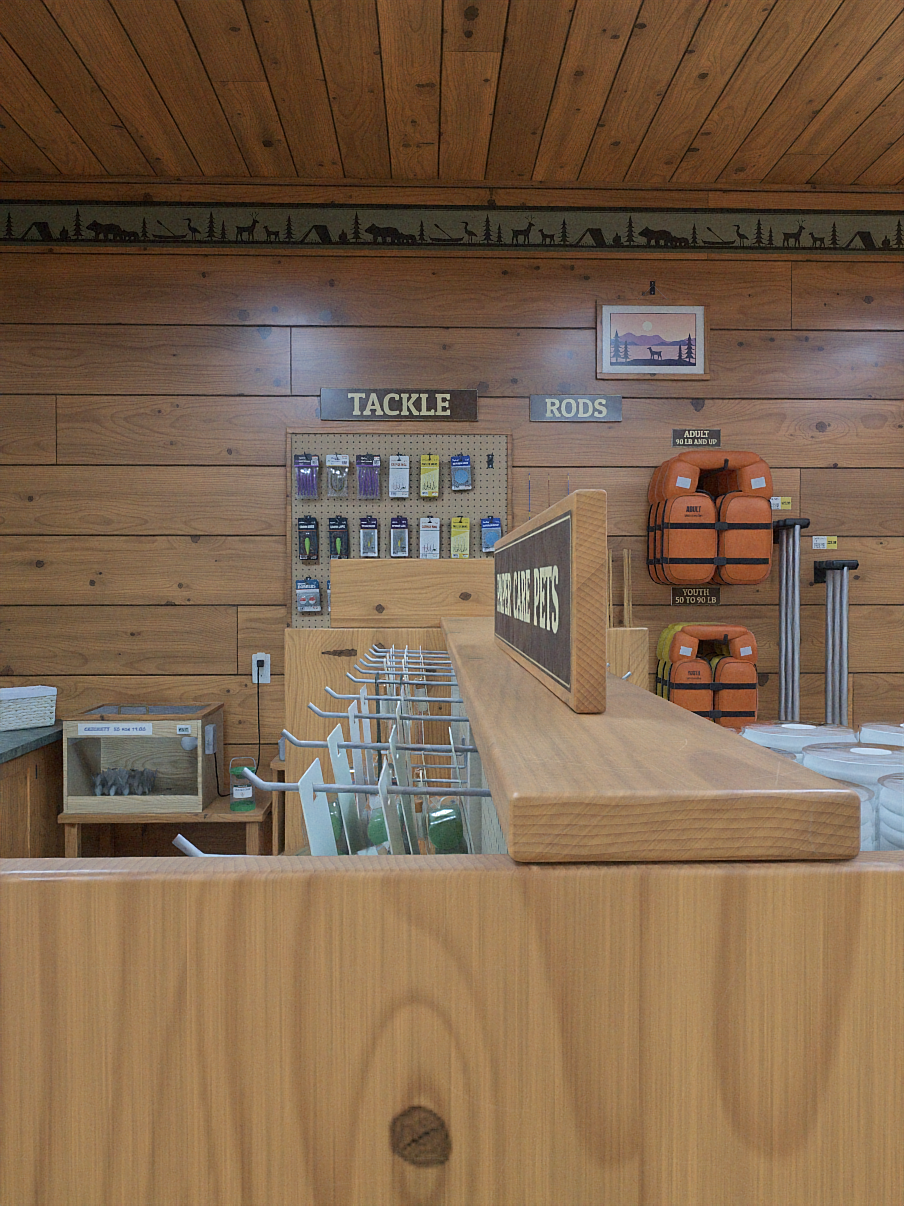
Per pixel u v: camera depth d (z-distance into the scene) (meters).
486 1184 0.321
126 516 3.823
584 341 3.870
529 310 3.861
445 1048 0.320
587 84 3.102
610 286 3.869
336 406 3.828
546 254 3.859
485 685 0.663
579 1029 0.321
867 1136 0.325
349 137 3.469
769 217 3.884
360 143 3.516
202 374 3.823
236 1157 0.318
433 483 3.780
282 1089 0.318
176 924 0.316
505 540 0.965
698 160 3.658
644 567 3.891
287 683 2.093
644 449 3.884
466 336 3.854
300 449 3.820
